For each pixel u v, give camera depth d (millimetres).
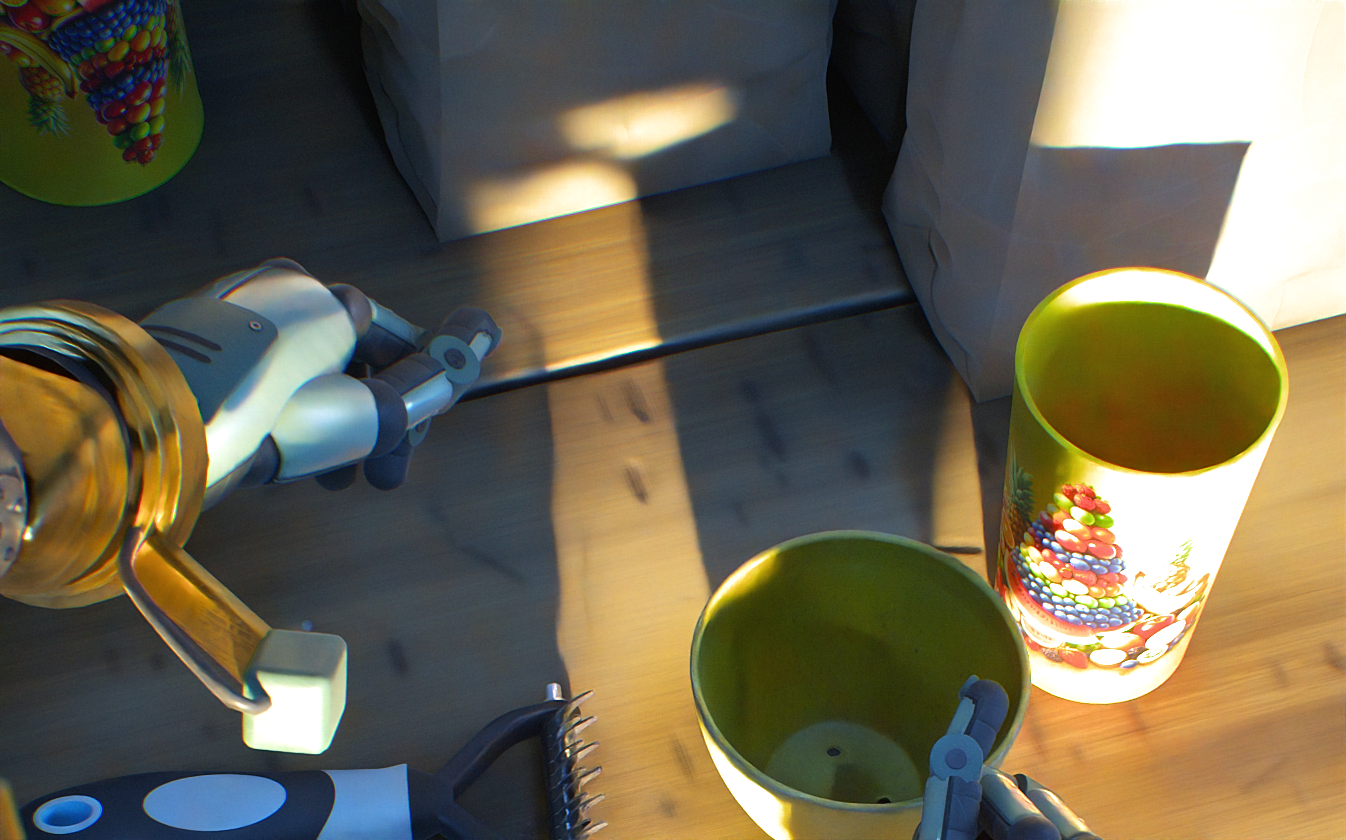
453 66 1056
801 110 1129
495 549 1051
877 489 1073
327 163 1136
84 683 1013
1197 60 977
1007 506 987
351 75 1159
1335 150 1037
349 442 754
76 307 689
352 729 1010
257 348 735
